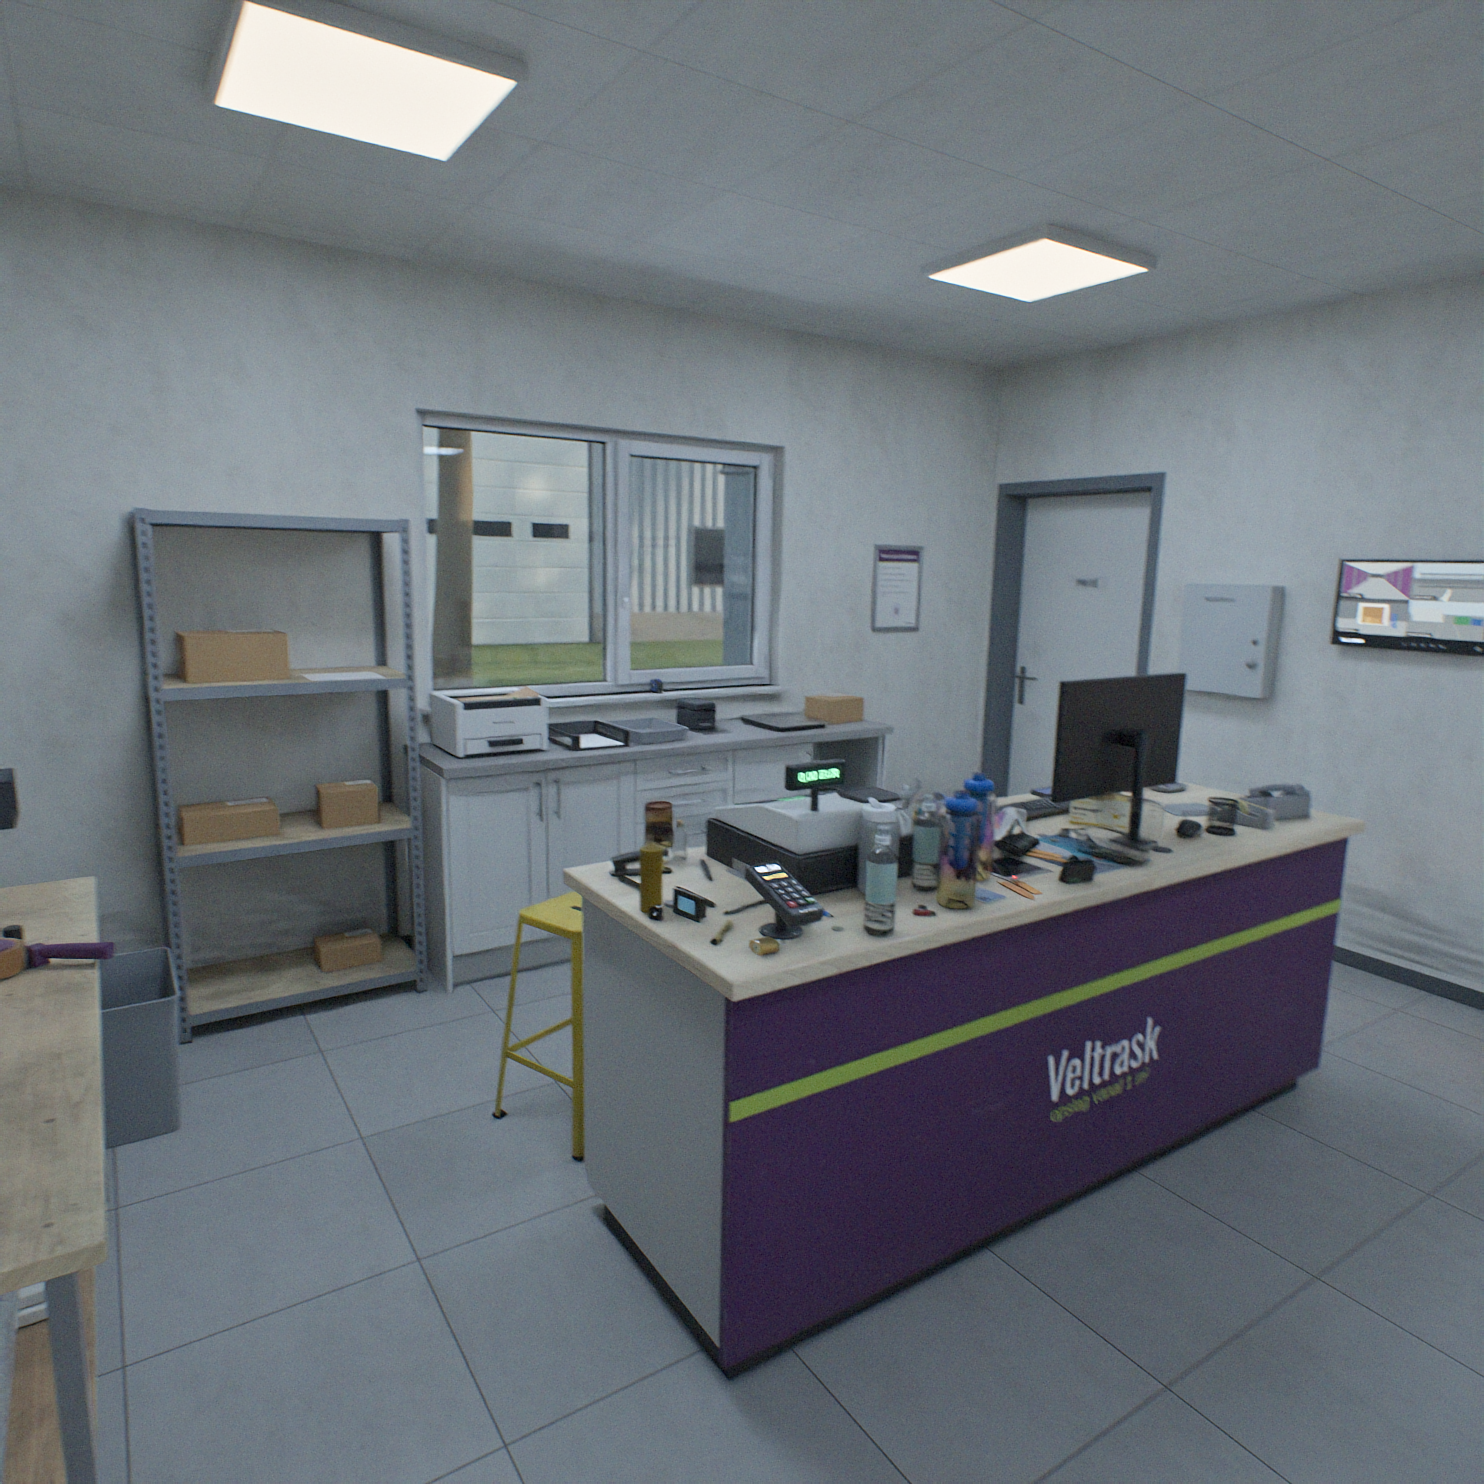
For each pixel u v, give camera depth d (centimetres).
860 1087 205.7
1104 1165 261.1
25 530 328.9
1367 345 403.5
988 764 593.3
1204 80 229.7
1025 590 582.0
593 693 462.3
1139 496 514.6
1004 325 464.4
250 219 339.4
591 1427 192.2
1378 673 409.6
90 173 301.0
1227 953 279.4
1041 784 583.2
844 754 511.4
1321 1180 275.8
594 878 235.0
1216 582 465.4
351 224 342.3
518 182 300.9
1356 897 423.7
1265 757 452.2
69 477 333.3
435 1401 197.4
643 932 207.3
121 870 359.4
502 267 389.1
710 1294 203.3
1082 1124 252.6
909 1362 209.6
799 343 485.5
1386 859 412.6
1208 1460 188.0
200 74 237.1
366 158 285.1
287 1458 184.3
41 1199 124.0
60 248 322.7
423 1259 237.2
